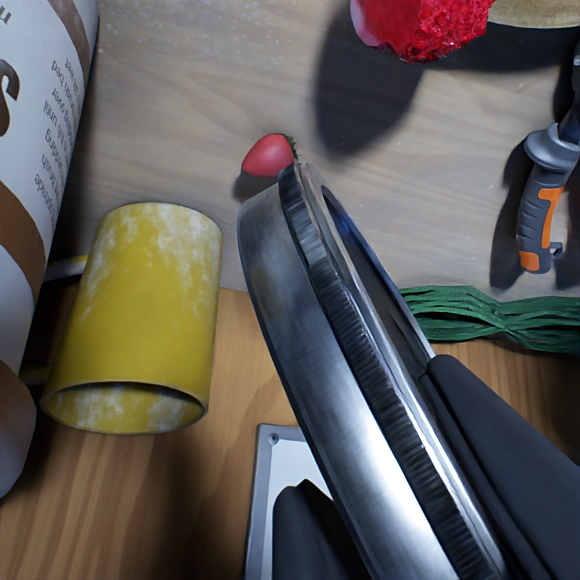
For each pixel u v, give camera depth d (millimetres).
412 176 460
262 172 411
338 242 57
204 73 386
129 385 479
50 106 280
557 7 320
